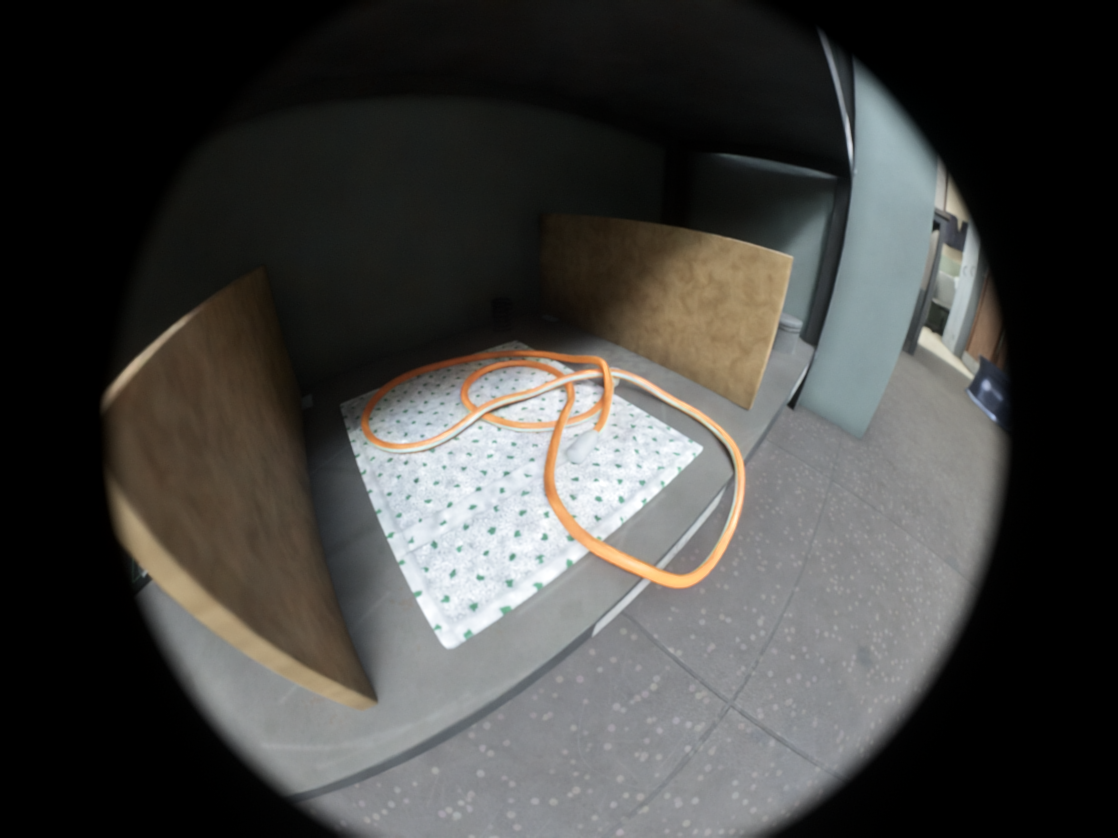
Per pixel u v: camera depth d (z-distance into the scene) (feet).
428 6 0.352
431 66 0.717
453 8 0.386
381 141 0.866
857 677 0.562
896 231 0.988
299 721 0.269
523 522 0.650
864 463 1.433
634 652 0.811
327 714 0.299
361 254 1.058
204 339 0.253
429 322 1.409
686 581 0.577
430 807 0.400
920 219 0.816
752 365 0.956
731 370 1.027
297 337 1.015
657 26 0.471
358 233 1.008
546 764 0.544
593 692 0.716
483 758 0.546
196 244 0.553
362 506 0.667
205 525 0.166
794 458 1.497
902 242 0.984
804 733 0.485
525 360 1.179
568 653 0.506
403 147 0.936
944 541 0.852
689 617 0.890
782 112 0.799
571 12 0.450
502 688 0.395
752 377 0.970
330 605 0.418
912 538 0.944
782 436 1.654
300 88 0.511
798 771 0.389
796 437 1.647
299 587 0.331
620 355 1.326
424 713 0.345
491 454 0.813
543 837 0.364
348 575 0.522
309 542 0.482
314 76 0.500
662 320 1.180
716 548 0.674
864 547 0.985
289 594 0.287
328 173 0.803
